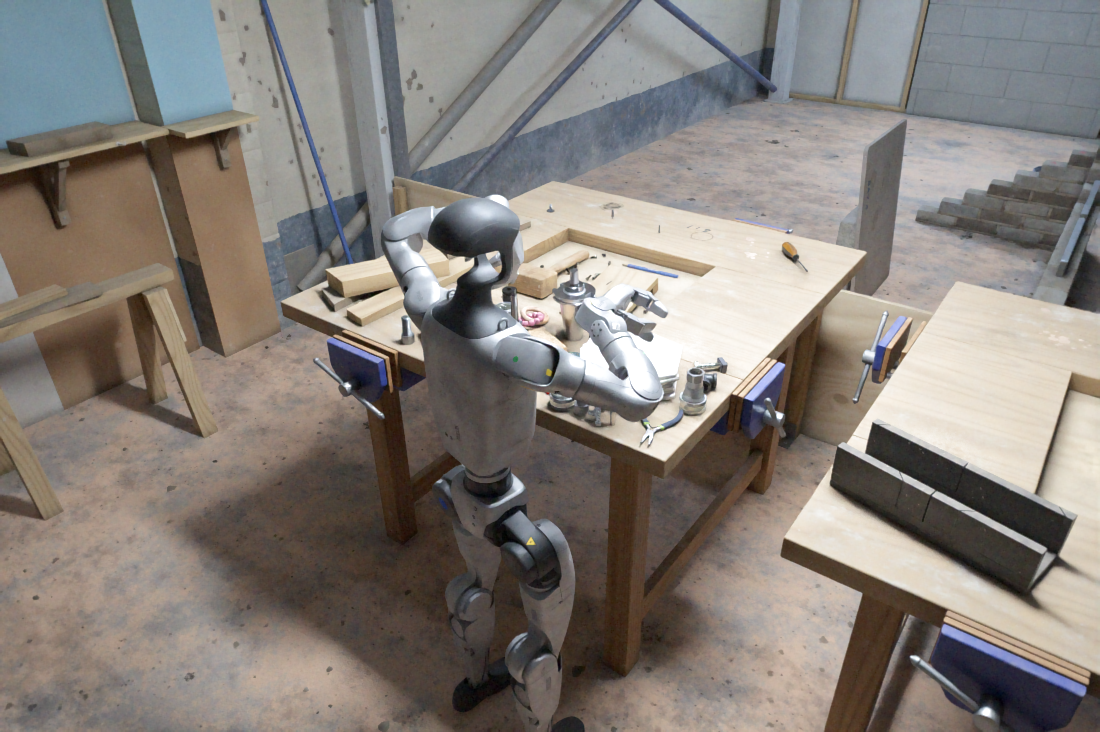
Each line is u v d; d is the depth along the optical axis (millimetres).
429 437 2889
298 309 1952
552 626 1563
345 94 3696
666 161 5796
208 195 3098
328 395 3135
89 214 2912
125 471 2731
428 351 1336
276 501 2591
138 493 2631
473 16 4218
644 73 5816
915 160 5775
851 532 1261
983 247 4374
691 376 1512
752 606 2199
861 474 1299
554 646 1600
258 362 3358
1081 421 1594
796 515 2516
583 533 2453
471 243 1173
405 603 2217
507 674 1982
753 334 1822
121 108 2889
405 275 1412
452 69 4211
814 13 7133
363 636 2119
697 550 2386
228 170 3135
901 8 6705
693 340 1800
